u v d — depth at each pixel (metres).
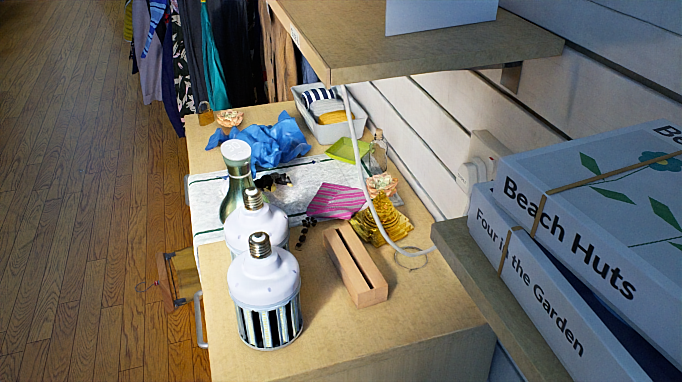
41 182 2.529
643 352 0.277
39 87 3.494
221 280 0.861
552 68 0.594
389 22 0.564
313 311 0.802
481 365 0.856
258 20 2.218
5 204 2.380
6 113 3.169
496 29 0.590
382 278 0.809
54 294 1.907
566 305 0.311
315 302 0.818
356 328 0.774
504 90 0.717
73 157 2.723
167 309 1.822
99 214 2.308
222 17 1.986
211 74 1.482
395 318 0.789
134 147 2.803
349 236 0.895
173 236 2.175
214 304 0.817
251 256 0.683
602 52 0.517
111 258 2.066
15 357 1.677
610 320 0.296
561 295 0.315
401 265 0.879
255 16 2.206
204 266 0.889
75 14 4.929
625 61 0.491
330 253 0.890
